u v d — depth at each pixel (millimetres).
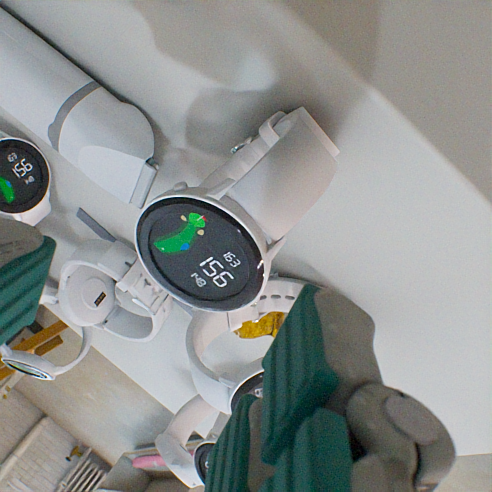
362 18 183
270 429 75
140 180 236
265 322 284
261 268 155
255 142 201
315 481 54
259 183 150
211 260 162
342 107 181
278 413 74
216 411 454
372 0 191
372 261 226
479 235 187
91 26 217
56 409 5585
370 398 67
